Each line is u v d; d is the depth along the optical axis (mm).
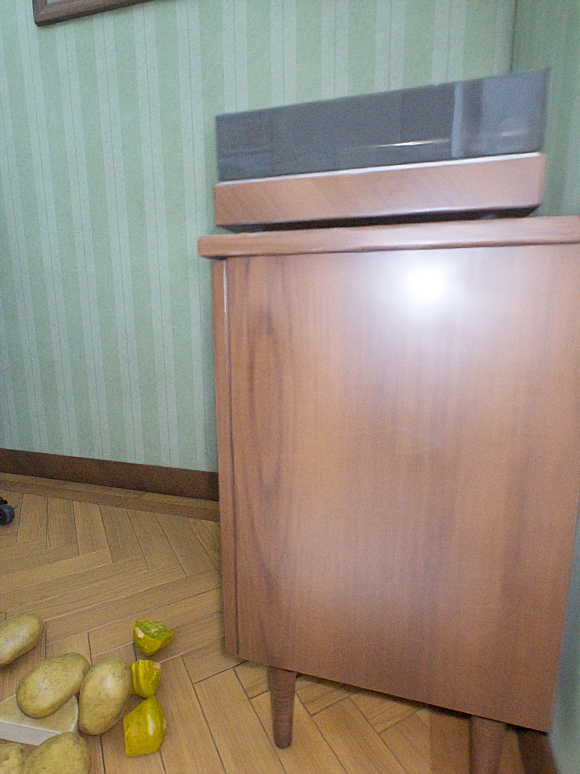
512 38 936
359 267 425
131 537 1141
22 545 1107
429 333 418
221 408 498
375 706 659
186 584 949
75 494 1401
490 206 404
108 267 1322
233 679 708
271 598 523
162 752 593
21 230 1389
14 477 1543
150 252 1273
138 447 1410
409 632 479
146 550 1080
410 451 443
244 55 1100
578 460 400
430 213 422
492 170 398
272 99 1099
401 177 421
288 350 461
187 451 1359
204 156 1176
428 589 464
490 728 503
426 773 565
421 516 452
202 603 888
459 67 973
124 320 1340
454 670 472
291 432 477
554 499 412
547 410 400
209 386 1296
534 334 392
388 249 408
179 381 1323
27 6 1245
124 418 1405
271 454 489
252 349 472
